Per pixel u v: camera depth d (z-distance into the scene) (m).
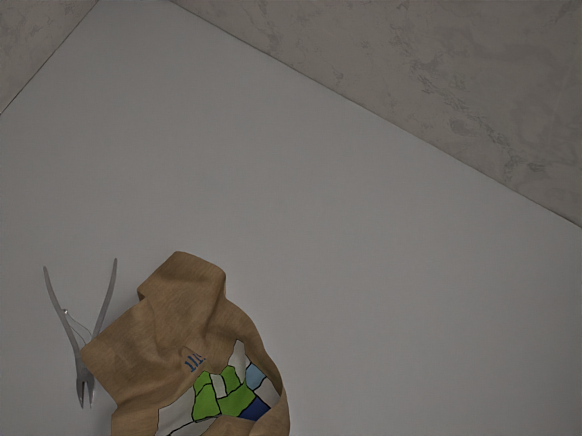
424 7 0.505
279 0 0.595
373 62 0.595
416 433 0.550
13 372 0.548
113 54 0.667
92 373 0.543
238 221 0.609
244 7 0.633
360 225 0.615
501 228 0.622
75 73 0.656
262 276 0.591
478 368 0.573
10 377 0.547
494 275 0.605
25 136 0.628
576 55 0.463
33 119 0.635
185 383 0.510
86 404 0.542
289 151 0.639
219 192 0.619
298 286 0.590
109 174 0.619
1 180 0.610
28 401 0.540
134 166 0.623
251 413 0.540
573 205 0.607
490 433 0.553
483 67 0.523
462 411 0.558
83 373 0.545
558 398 0.567
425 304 0.591
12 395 0.541
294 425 0.546
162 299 0.576
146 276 0.585
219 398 0.545
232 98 0.657
